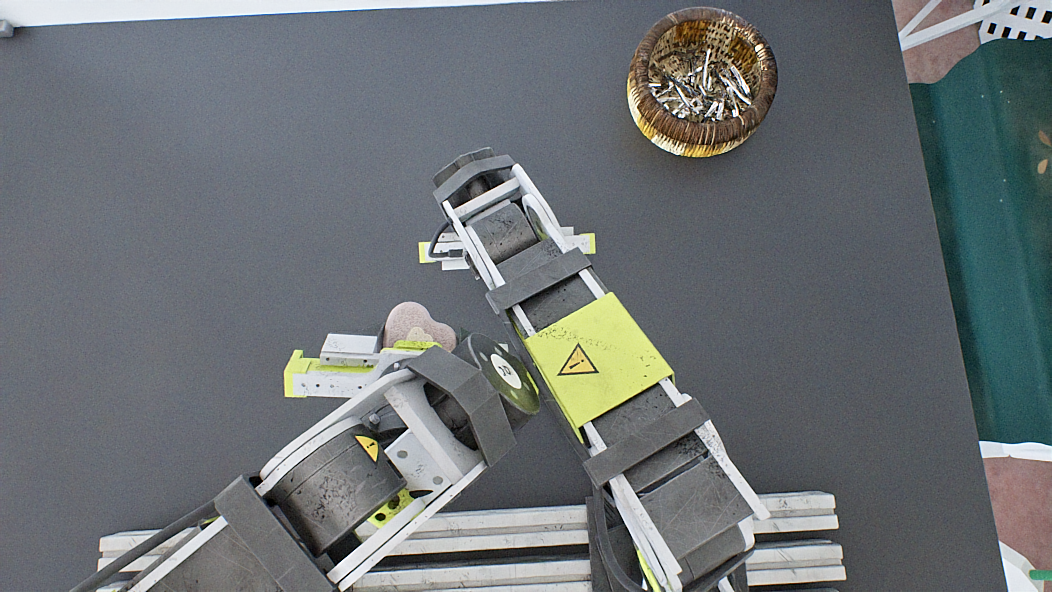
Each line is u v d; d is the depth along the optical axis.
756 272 0.853
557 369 0.395
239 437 0.806
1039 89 1.450
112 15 0.916
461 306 0.842
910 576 0.774
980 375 1.511
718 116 0.842
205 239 0.861
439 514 0.774
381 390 0.321
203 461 0.800
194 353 0.828
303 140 0.891
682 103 0.878
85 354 0.828
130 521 0.785
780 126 0.898
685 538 0.322
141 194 0.874
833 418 0.813
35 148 0.888
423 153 0.888
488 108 0.903
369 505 0.291
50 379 0.821
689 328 0.837
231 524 0.288
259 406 0.814
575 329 0.410
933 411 0.816
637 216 0.869
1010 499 1.633
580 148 0.890
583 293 0.429
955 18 1.448
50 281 0.848
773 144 0.892
